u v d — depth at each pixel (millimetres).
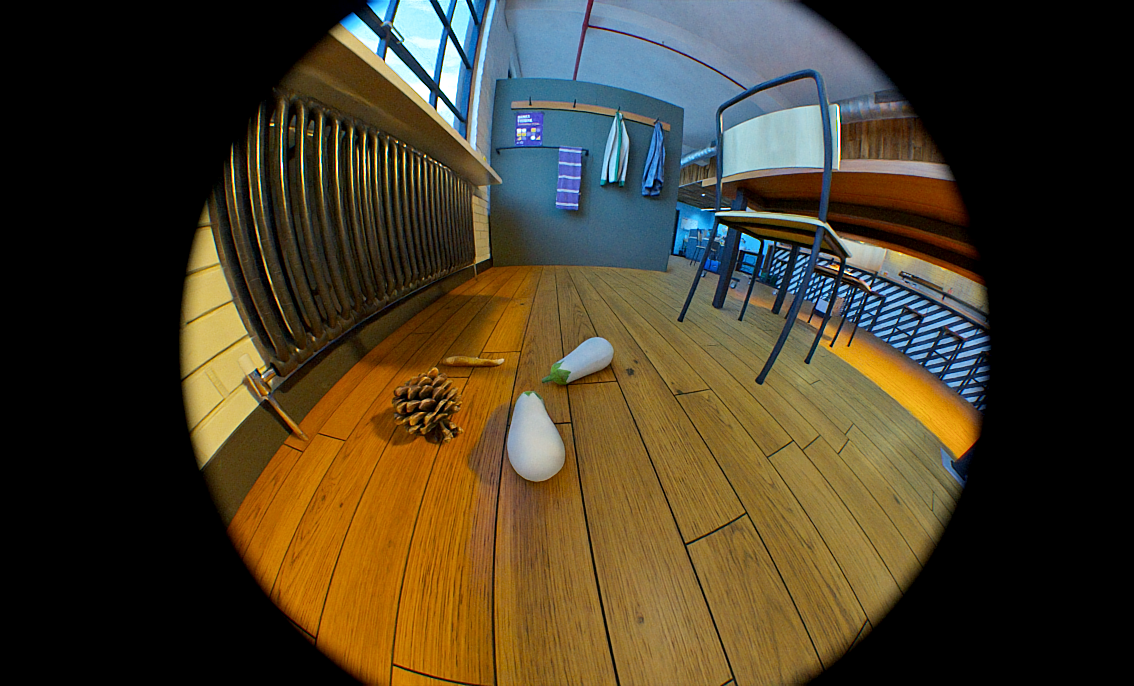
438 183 550
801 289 308
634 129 1263
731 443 277
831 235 239
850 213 292
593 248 1886
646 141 1338
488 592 100
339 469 149
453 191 697
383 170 276
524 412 259
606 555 150
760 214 371
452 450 247
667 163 1474
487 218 1564
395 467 194
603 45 892
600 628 80
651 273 1894
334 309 233
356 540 88
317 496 97
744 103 1277
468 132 898
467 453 248
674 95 1661
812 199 425
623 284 1287
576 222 1725
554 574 129
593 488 225
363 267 305
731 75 801
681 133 1285
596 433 306
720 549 138
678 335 648
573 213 1674
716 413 342
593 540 166
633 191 1619
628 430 313
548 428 234
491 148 1203
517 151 1269
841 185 235
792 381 427
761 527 146
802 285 304
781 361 529
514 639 63
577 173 1393
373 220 344
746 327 791
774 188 516
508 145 1220
